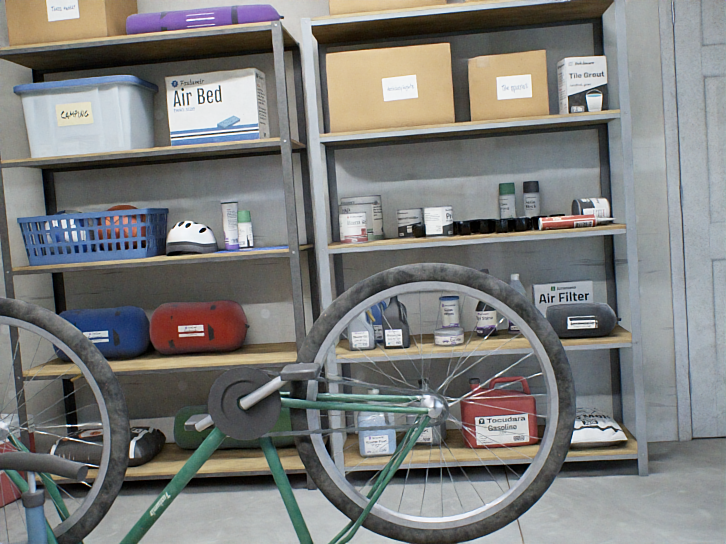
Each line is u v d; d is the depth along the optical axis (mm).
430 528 2022
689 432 3690
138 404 3923
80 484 3706
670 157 3606
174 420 3715
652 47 3594
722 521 2776
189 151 3340
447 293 3753
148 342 3739
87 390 3941
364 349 3436
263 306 3834
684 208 3633
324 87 3725
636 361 3241
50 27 3413
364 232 3380
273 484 3509
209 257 3367
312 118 3283
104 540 3012
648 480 3223
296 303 3345
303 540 2040
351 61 3298
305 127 3730
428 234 3355
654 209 3644
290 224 3323
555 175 3671
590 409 3563
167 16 3410
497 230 3304
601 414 3467
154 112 3811
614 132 3635
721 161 3608
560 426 1980
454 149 3702
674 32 3581
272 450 2032
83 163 3702
